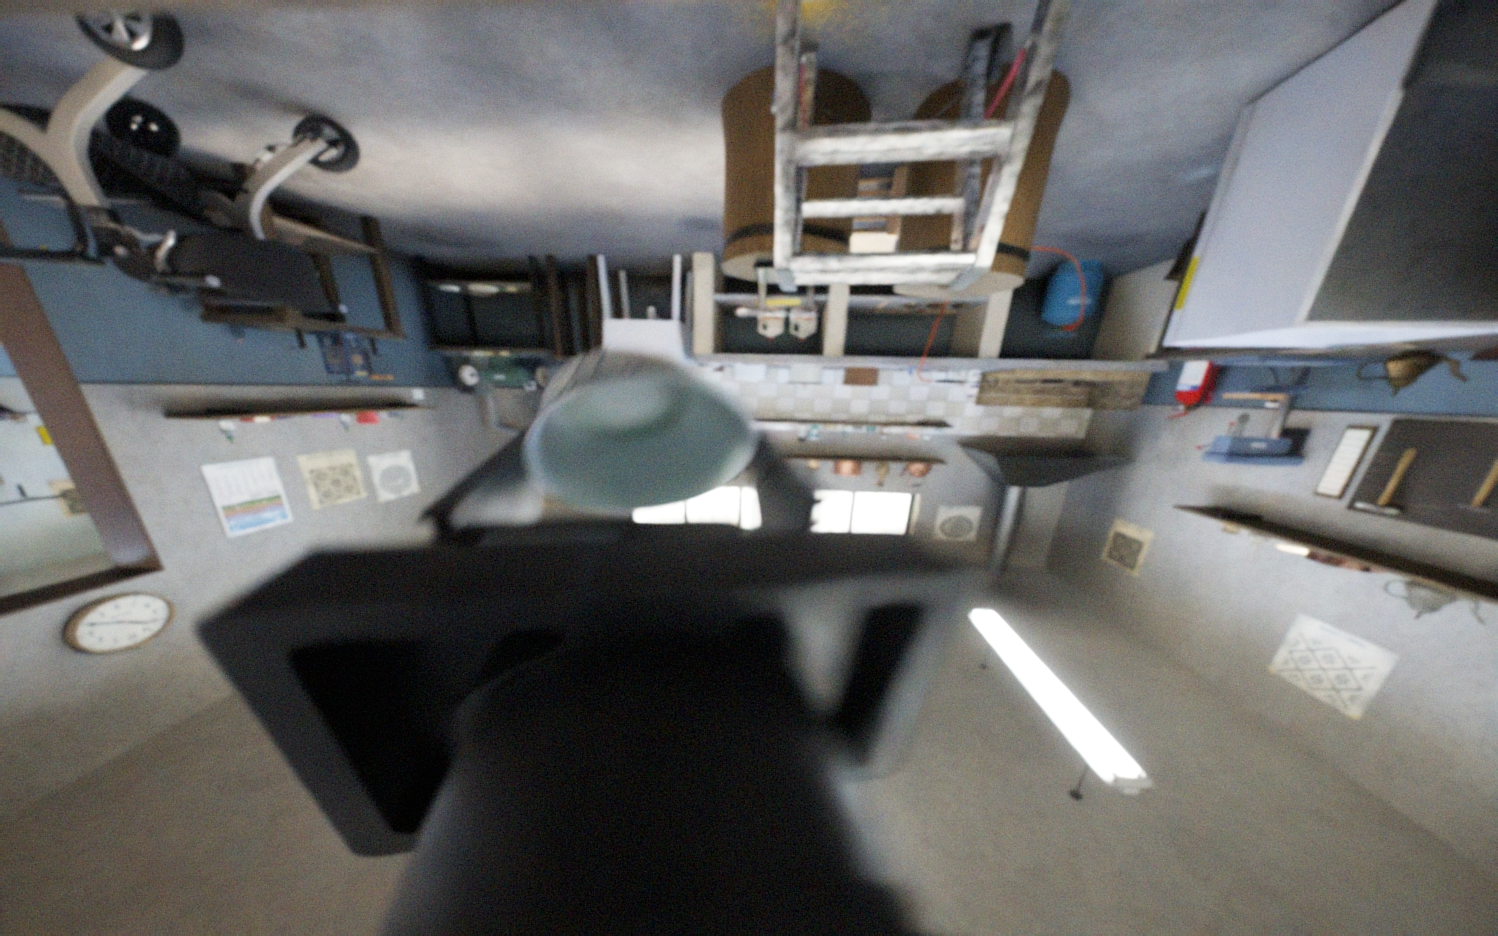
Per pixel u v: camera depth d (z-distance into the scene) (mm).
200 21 1111
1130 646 2867
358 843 76
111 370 1783
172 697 2029
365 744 70
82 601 1746
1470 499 1606
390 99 1400
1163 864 1528
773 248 1382
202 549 2102
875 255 939
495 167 1824
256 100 1421
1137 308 3063
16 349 1653
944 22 1061
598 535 82
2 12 252
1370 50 1017
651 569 66
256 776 1783
